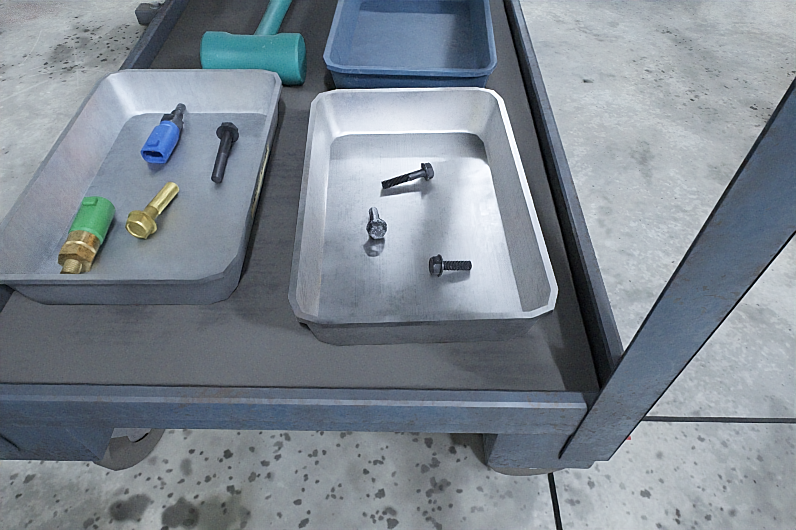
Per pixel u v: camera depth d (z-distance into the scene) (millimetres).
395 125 529
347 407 329
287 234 446
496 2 731
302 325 388
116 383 357
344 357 371
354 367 366
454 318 338
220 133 511
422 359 370
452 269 409
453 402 328
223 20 694
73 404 330
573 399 329
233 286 400
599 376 365
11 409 336
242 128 535
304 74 595
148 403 329
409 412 332
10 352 372
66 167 455
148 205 442
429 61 621
